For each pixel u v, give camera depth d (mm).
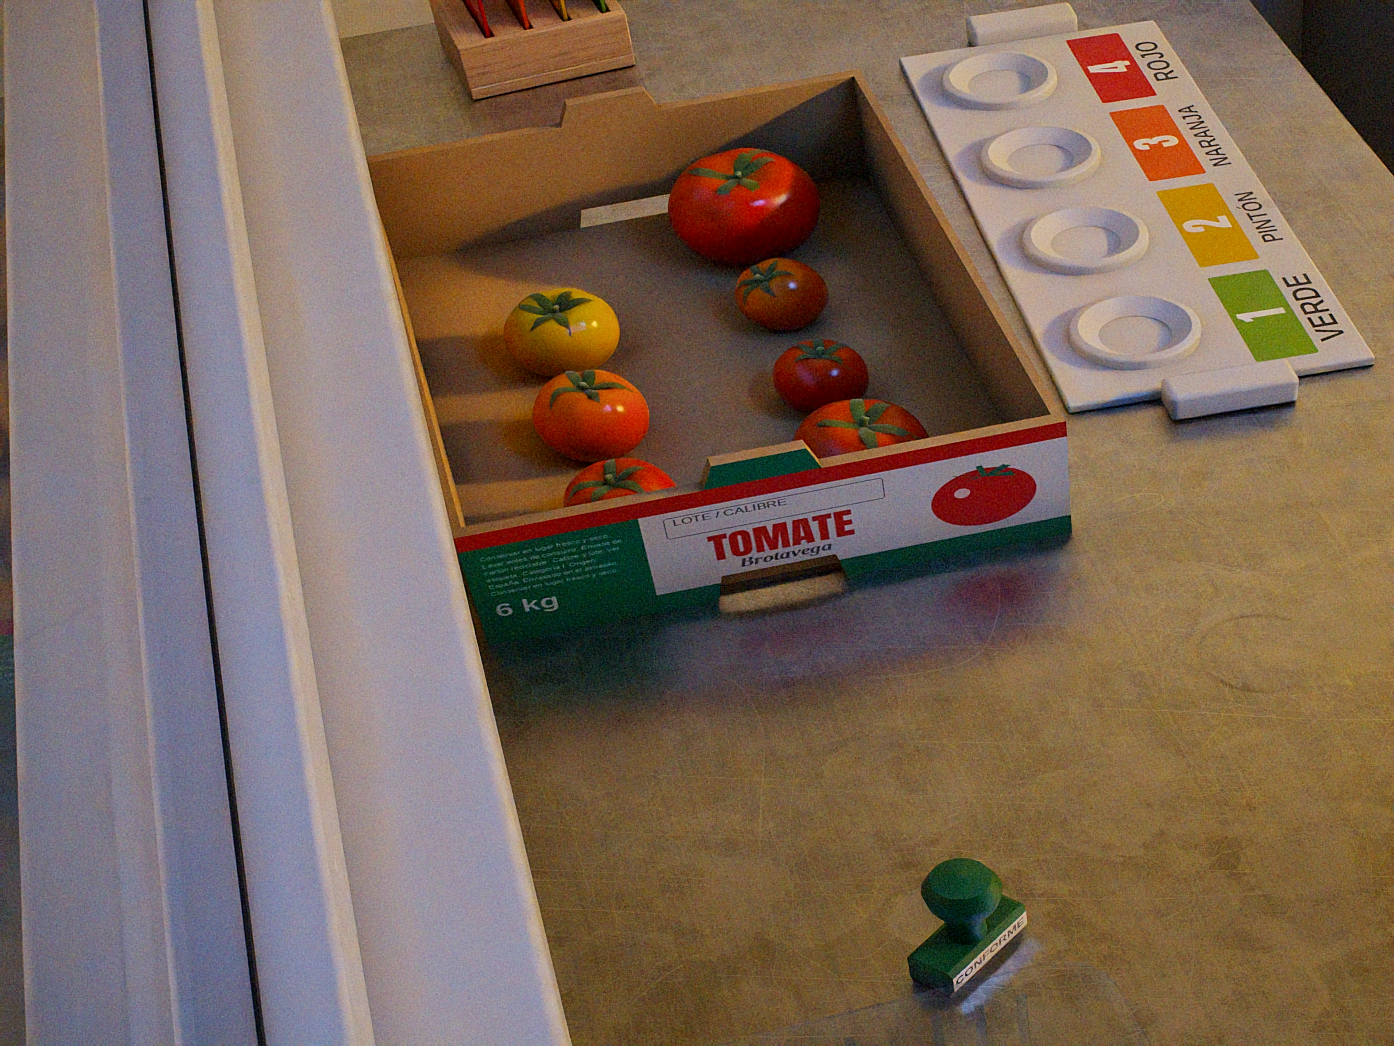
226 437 1164
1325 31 2216
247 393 1189
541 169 1599
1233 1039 1119
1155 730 1266
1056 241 1578
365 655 1113
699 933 1193
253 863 963
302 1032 899
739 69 1782
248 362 1208
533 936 985
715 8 1850
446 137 1748
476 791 1045
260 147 1442
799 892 1207
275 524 1117
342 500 1196
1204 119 1668
